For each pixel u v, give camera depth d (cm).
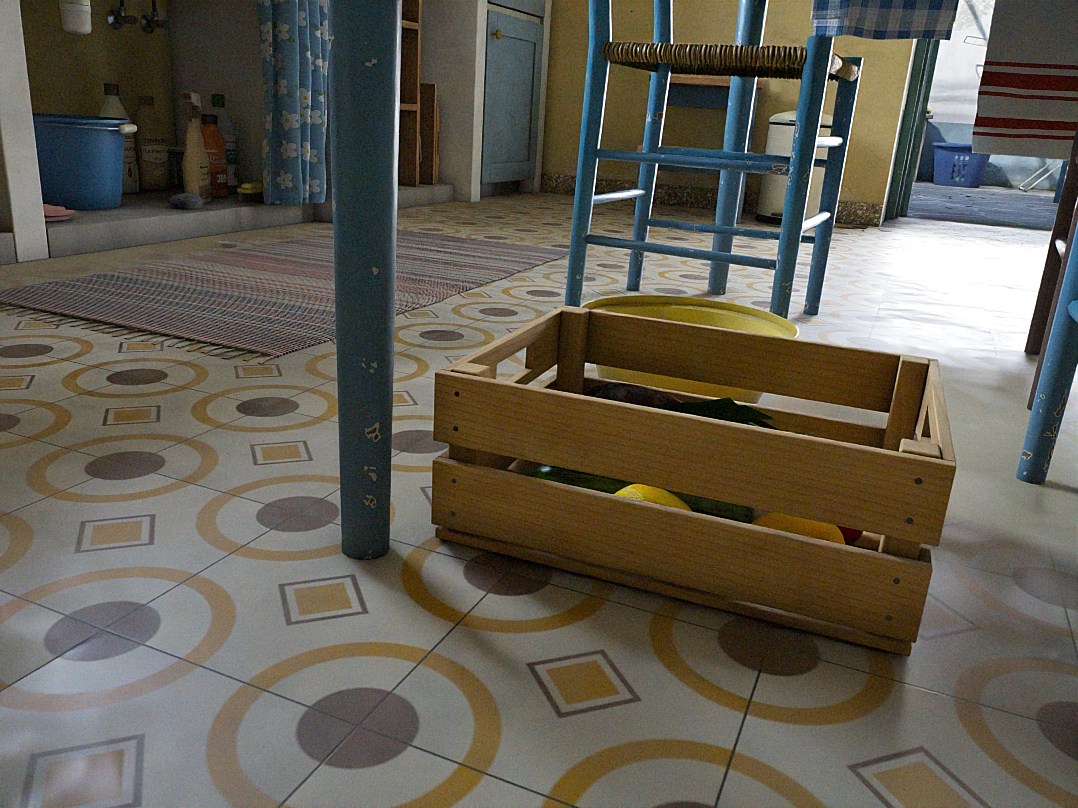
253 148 249.8
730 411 71.1
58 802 43.9
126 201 218.3
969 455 99.1
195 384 106.5
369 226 60.1
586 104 140.0
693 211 337.1
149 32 244.5
